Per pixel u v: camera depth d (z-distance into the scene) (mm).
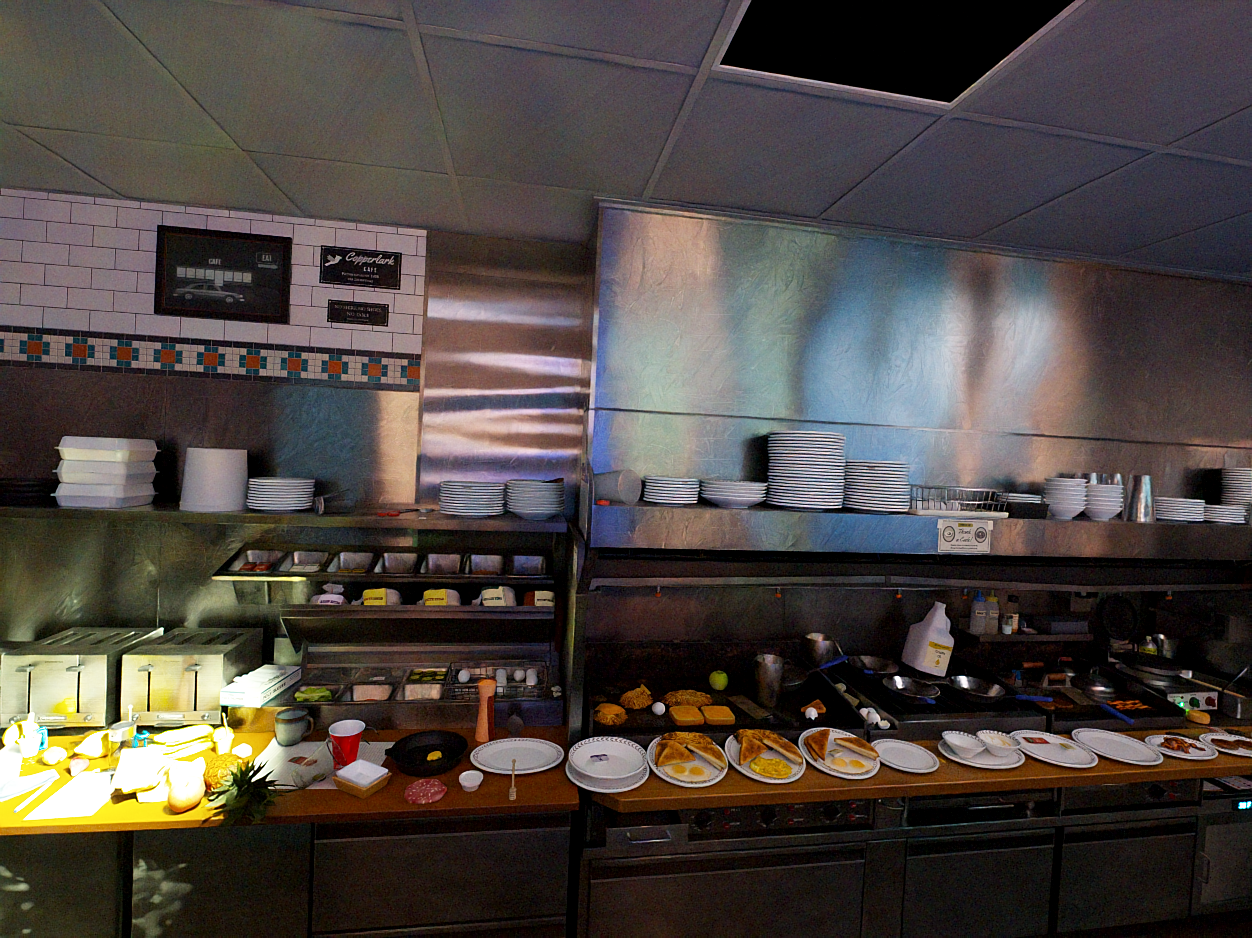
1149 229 2023
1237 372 2488
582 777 1732
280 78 1412
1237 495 2357
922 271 2230
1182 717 2289
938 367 2252
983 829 2085
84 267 2166
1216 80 1253
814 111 1447
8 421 2135
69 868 1452
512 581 2201
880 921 2024
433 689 2174
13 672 1827
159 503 2169
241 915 1520
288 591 2133
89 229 2165
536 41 1245
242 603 2127
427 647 2344
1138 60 1207
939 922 2060
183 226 2216
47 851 1443
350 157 1792
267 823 1497
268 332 2273
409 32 1229
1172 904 2225
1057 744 2082
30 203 2131
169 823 1460
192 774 1600
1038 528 2057
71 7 1197
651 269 2066
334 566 2215
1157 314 2415
